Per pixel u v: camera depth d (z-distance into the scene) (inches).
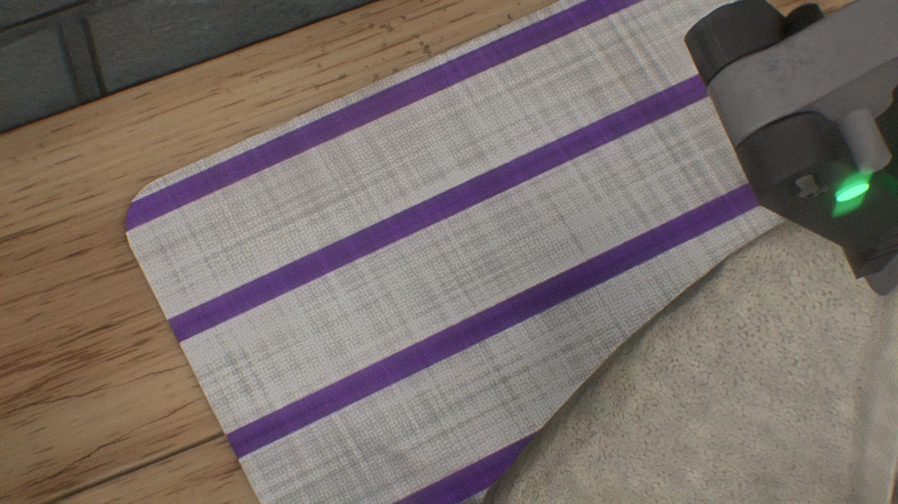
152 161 25.10
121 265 24.40
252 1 25.46
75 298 24.18
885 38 9.15
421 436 23.36
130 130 25.31
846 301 14.06
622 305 24.22
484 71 25.76
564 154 25.21
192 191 24.83
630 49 25.98
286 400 23.53
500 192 24.93
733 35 9.45
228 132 25.33
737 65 9.41
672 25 26.18
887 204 10.48
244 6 25.48
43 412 23.46
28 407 23.49
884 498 15.24
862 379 14.49
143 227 24.57
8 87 24.78
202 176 24.93
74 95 25.58
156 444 23.31
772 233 14.54
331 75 25.77
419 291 24.25
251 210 24.72
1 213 24.70
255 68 25.79
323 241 24.54
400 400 23.57
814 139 9.27
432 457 23.24
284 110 25.50
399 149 25.18
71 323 24.02
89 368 23.74
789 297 14.48
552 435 17.78
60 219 24.68
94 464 23.17
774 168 9.27
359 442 23.30
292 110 25.51
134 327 24.01
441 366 23.79
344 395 23.58
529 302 24.21
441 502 22.98
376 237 24.58
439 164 25.09
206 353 23.79
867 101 9.61
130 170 25.03
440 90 25.61
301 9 26.12
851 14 9.24
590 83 25.72
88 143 25.20
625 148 25.27
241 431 23.33
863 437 14.96
